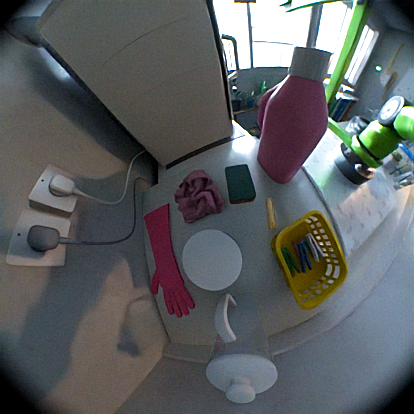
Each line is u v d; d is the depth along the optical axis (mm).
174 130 311
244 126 1334
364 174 111
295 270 152
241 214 246
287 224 204
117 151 290
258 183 263
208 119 310
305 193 213
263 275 180
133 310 141
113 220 217
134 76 119
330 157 204
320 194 193
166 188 348
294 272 150
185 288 207
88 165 168
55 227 63
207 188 264
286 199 225
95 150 192
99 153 207
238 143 403
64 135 92
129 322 112
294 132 114
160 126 278
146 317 155
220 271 132
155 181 526
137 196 351
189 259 150
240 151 320
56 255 52
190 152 428
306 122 88
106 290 117
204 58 128
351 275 91
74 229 108
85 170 158
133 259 229
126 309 129
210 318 166
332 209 164
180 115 268
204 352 107
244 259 206
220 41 89
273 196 238
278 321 122
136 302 162
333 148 208
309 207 198
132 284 184
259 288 171
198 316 174
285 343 73
